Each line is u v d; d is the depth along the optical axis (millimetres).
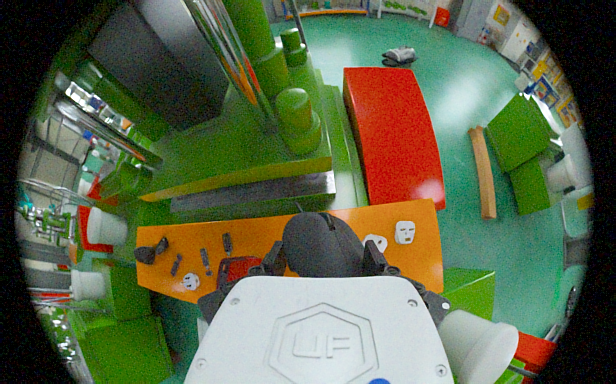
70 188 3706
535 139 456
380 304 60
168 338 1089
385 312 56
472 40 1702
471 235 956
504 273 766
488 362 144
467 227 981
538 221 713
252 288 76
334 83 1525
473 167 1080
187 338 1076
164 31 102
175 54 141
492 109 1172
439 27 1905
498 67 1370
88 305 511
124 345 526
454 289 518
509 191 929
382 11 2173
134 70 122
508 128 771
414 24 1929
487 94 1239
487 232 920
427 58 1525
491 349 162
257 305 65
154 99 196
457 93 1304
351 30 1899
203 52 204
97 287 598
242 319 57
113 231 752
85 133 2739
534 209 584
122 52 81
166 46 119
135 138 801
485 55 1509
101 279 680
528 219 783
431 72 1436
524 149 626
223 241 408
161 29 95
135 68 120
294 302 67
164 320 1149
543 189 458
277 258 131
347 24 1999
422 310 52
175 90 198
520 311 542
